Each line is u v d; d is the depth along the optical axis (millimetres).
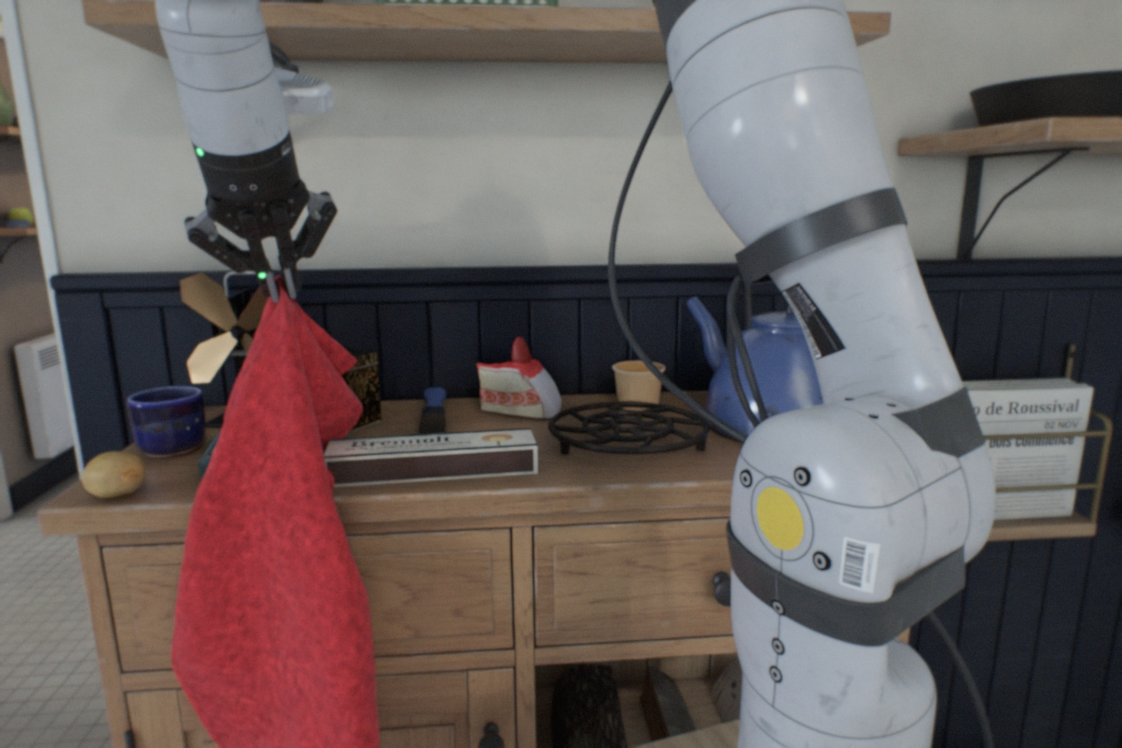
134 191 986
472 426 927
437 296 1028
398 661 781
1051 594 1247
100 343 1002
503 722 811
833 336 383
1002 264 1088
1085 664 1288
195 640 708
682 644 809
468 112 1002
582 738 965
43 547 2495
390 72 981
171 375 1030
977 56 1048
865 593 310
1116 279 1117
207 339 1019
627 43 873
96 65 947
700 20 363
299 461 684
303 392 693
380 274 1008
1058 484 1112
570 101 1011
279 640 719
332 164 1001
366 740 695
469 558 759
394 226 1028
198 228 631
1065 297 1123
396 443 772
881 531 303
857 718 327
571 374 1079
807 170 346
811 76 342
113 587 733
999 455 1091
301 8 775
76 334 996
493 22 795
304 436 686
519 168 1025
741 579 369
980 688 1279
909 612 319
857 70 356
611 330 1069
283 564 694
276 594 708
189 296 895
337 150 998
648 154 1037
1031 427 1085
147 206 992
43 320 2997
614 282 466
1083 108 832
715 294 1065
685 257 1076
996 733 1305
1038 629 1264
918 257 1109
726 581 760
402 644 777
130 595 735
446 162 1015
